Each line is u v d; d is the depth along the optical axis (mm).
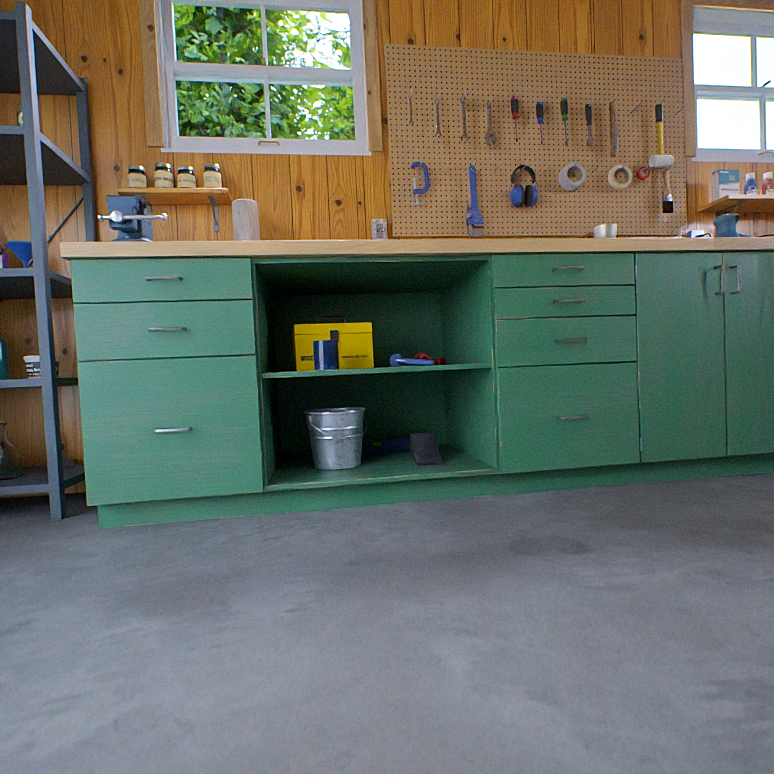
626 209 2454
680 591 976
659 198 2478
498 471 1730
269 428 1792
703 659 752
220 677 763
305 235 2260
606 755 576
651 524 1386
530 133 2372
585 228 2426
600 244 1718
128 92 2135
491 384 1736
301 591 1056
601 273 1743
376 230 2265
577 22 2417
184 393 1554
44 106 2090
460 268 1818
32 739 646
